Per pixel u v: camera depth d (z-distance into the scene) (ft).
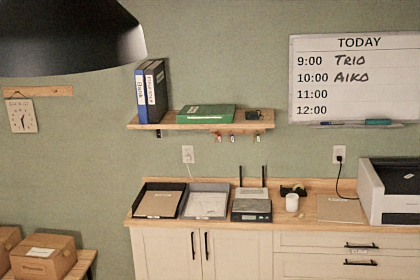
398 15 7.333
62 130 8.858
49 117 8.795
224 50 7.898
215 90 8.172
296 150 8.375
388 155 8.180
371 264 7.362
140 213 7.937
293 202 7.700
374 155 8.214
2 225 9.863
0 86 8.698
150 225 7.738
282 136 8.314
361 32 7.459
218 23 7.749
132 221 7.757
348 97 7.875
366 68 7.663
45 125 8.868
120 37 2.065
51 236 9.128
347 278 7.707
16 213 9.702
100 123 8.699
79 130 8.810
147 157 8.825
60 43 1.907
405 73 7.609
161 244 7.956
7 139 9.090
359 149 8.211
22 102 8.630
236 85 8.089
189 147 8.614
